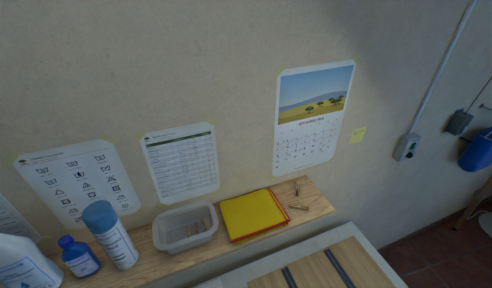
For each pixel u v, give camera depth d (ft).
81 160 1.957
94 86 1.699
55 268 2.089
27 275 1.878
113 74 1.704
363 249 4.030
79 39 1.520
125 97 1.822
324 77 2.469
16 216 2.010
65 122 1.756
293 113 2.579
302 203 2.877
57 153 1.853
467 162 4.713
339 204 4.203
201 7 1.685
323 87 2.539
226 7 1.748
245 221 2.584
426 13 2.532
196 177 2.547
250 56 2.033
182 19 1.681
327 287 3.544
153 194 2.454
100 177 2.108
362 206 4.637
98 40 1.561
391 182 4.548
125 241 2.094
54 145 1.816
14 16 1.356
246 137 2.515
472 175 6.235
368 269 3.758
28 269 1.854
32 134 1.718
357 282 3.601
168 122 2.077
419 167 4.669
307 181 3.180
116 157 2.062
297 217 2.712
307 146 2.974
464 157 4.749
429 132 4.030
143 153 2.143
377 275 3.684
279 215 2.643
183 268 2.253
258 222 2.568
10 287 1.879
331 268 3.772
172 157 2.288
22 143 1.726
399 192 4.978
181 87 1.950
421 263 6.635
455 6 2.639
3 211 1.944
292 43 2.118
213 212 2.772
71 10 1.431
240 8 1.789
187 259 2.314
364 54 2.512
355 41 2.373
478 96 3.987
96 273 2.210
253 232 2.469
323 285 3.567
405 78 2.994
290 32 2.052
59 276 2.119
